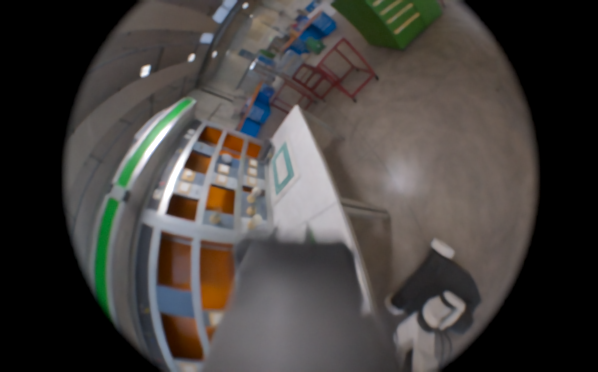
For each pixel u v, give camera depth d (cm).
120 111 126.4
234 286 5.9
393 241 85.5
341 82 187.6
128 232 23.0
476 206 36.8
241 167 105.7
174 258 51.8
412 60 88.1
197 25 235.1
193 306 30.3
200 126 99.6
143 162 37.4
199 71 762.3
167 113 60.3
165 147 61.1
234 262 9.8
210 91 978.5
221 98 1021.4
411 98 93.8
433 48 58.3
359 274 36.6
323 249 10.2
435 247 48.0
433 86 71.4
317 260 8.8
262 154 121.4
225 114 919.9
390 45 103.8
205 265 63.9
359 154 137.5
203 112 769.8
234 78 1303.5
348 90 174.4
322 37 355.6
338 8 87.1
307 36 324.0
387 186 104.2
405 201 87.6
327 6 352.8
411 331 14.0
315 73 273.8
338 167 157.5
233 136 128.6
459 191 51.6
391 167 104.9
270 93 217.0
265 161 129.1
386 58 121.4
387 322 53.2
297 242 10.8
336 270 7.7
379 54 132.1
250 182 101.7
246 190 125.6
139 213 36.0
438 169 69.1
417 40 74.3
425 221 69.6
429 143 77.8
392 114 111.6
